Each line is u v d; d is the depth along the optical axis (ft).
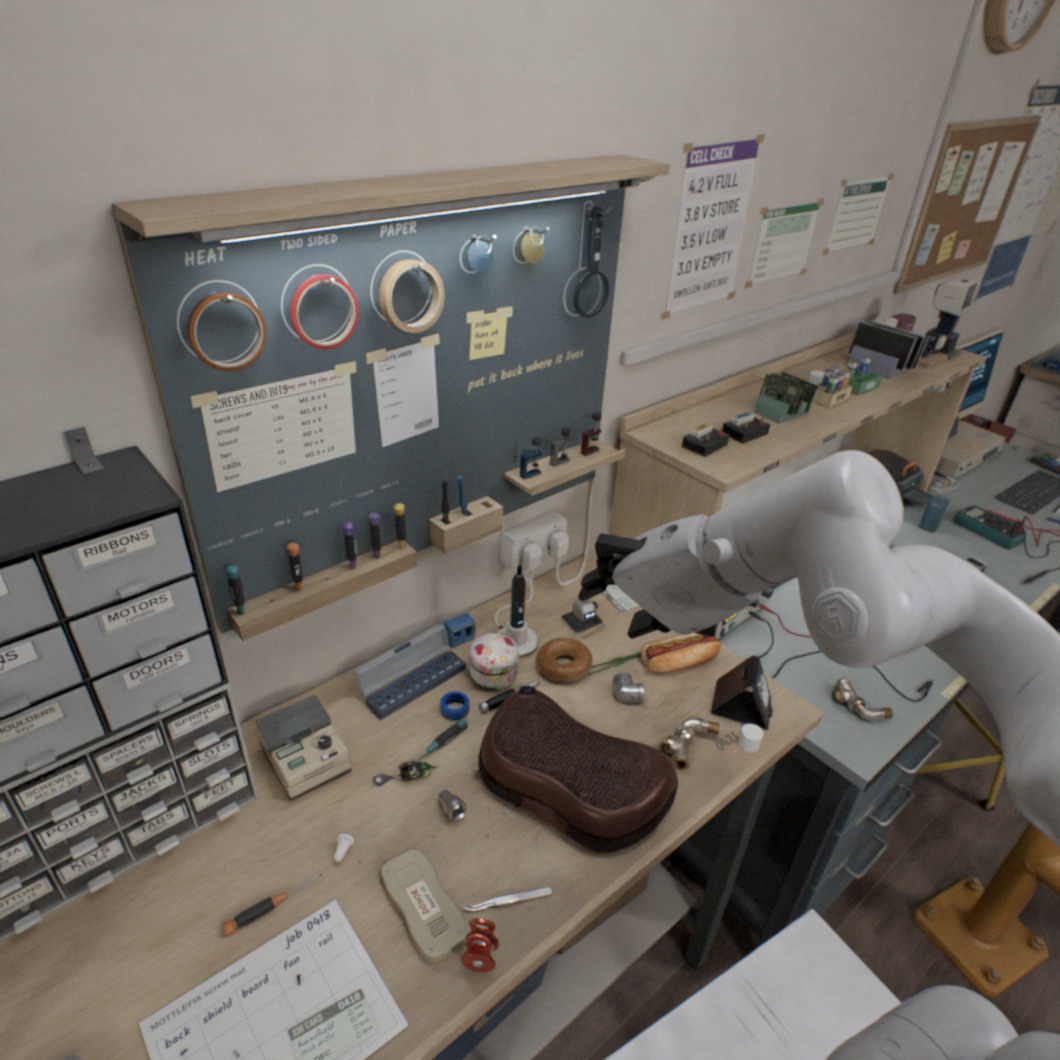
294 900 3.283
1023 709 1.651
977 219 7.191
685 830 3.637
